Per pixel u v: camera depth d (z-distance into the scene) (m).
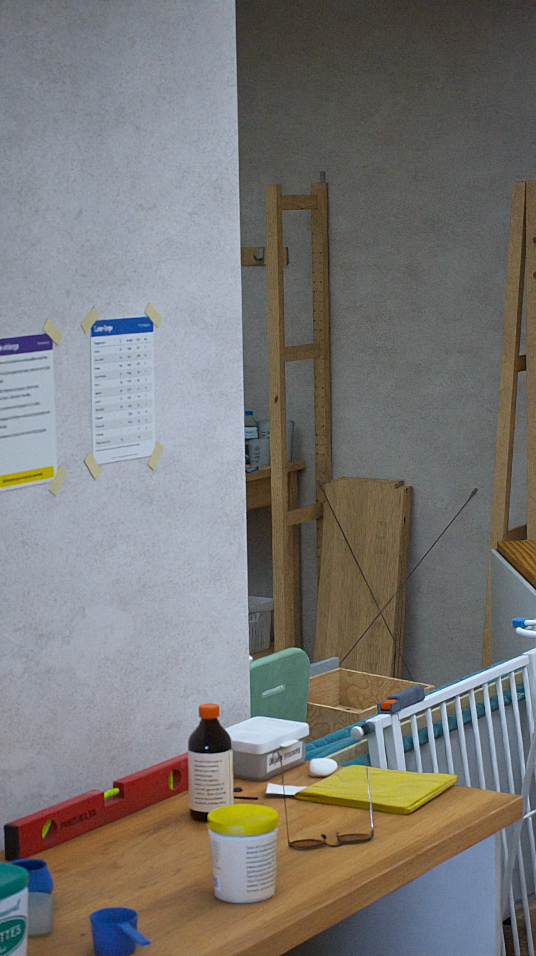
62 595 3.110
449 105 6.670
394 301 6.876
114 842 3.033
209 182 3.350
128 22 3.153
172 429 3.310
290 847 2.995
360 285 6.940
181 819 3.135
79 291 3.098
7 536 2.999
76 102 3.064
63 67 3.035
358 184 6.895
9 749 3.032
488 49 6.568
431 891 3.317
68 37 3.040
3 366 2.967
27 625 3.048
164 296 3.271
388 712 4.248
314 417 7.056
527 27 6.484
